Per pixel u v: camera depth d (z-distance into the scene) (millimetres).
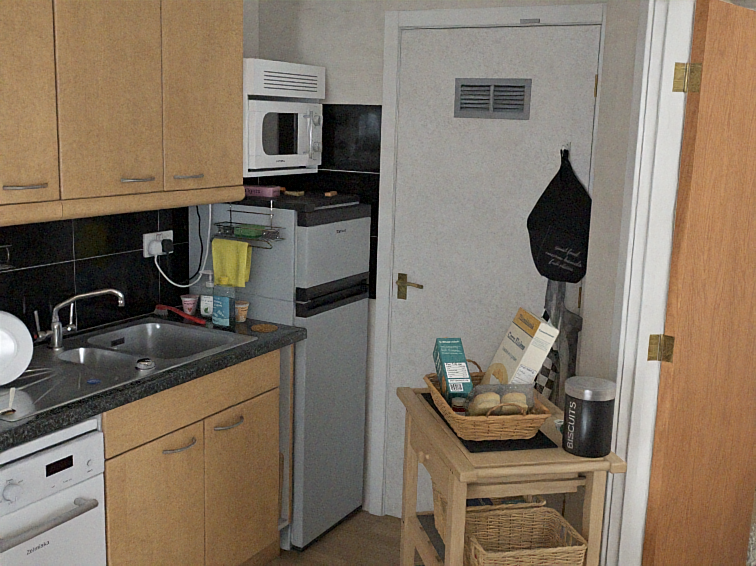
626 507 2491
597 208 2600
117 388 2349
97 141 2503
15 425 2053
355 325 3405
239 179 3092
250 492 2924
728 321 2656
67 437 2225
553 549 2131
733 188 2525
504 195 3174
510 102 3113
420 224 3362
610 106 2509
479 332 3306
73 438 2246
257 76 3048
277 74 3148
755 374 2908
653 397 2450
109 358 2710
